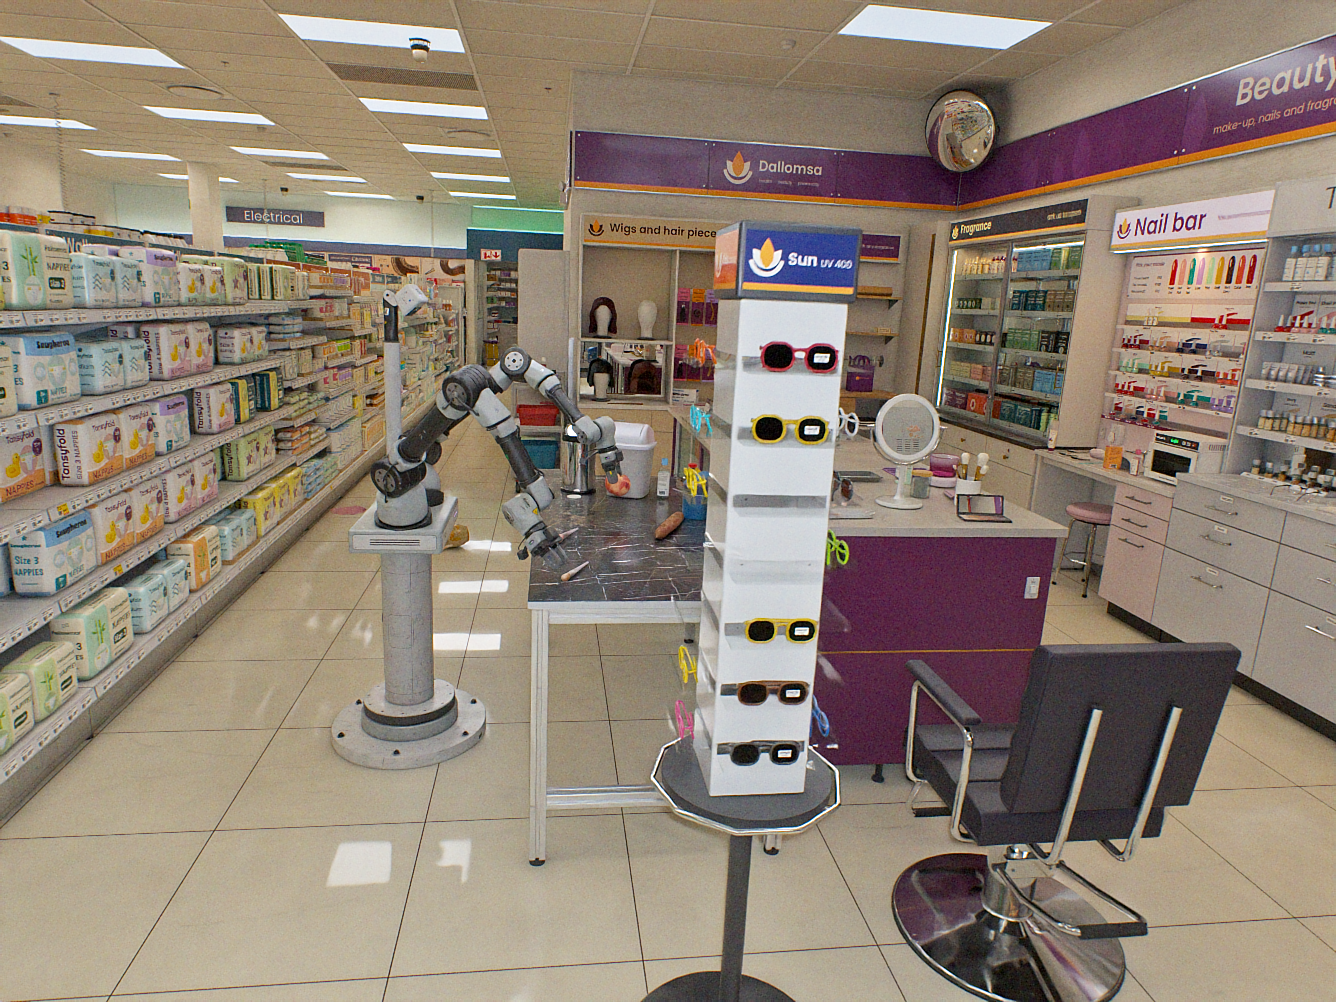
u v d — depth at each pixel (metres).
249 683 3.363
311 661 3.585
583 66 6.424
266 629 3.896
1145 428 4.840
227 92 7.823
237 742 2.927
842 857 2.461
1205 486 3.857
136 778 2.689
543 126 8.762
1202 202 4.272
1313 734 3.346
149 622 3.320
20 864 2.274
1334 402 3.673
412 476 2.608
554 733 3.086
